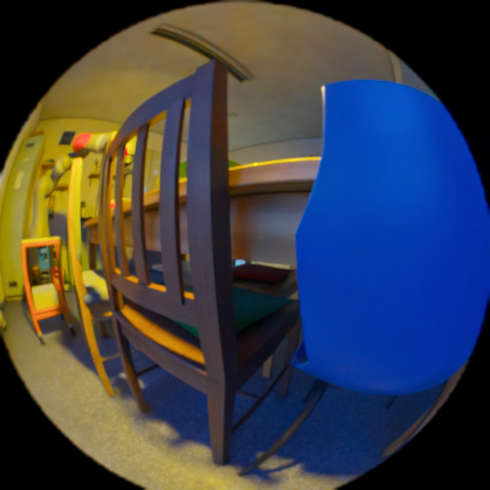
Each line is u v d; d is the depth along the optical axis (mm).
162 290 266
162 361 324
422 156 61
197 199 193
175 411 496
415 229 84
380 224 105
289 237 234
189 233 206
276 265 3629
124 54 474
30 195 884
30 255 1096
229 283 224
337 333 143
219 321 211
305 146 3085
